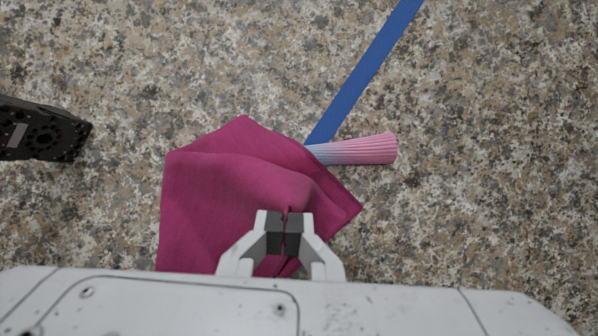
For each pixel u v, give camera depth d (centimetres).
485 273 21.6
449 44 21.1
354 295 8.1
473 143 21.3
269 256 20.2
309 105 20.9
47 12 20.2
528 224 21.6
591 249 21.8
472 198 21.4
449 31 21.1
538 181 21.6
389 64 21.0
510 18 21.2
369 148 18.6
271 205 14.0
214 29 20.5
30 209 20.4
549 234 21.7
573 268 21.8
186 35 20.5
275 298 7.7
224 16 20.6
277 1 20.7
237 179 15.8
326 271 9.7
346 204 21.0
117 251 20.7
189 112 20.6
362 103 21.0
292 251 12.2
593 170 21.7
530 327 7.7
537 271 21.7
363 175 21.1
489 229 21.5
